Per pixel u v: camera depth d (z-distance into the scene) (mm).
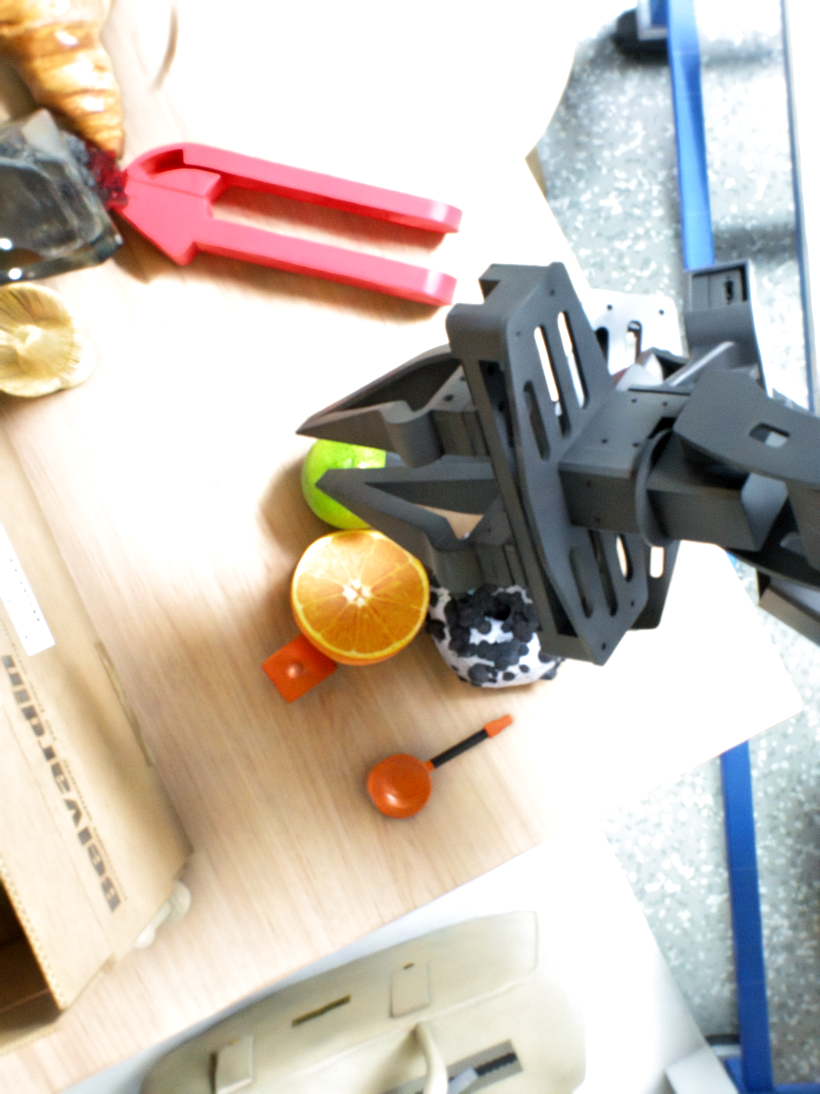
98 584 1027
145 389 1027
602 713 1027
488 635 999
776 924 1772
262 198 1027
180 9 1028
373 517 722
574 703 1027
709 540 646
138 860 872
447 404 659
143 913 834
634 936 1317
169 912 1000
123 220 1027
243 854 1027
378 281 994
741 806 1571
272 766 1027
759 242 1773
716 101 1773
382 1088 1111
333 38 1028
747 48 1773
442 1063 1054
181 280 1027
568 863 1317
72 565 1027
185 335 1027
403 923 1317
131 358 1027
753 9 1773
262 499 1027
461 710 1027
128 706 1018
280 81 1028
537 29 1323
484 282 646
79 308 1027
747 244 1773
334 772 1027
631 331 877
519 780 1027
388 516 714
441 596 1001
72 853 755
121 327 1027
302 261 993
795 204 1137
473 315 628
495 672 997
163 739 1027
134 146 1027
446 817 1027
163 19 1028
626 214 1773
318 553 999
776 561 649
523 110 1323
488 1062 1108
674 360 796
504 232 1028
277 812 1027
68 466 1027
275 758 1027
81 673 936
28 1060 1026
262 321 1027
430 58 1028
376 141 1028
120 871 826
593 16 1773
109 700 977
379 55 1028
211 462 1027
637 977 1317
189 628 1027
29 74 996
